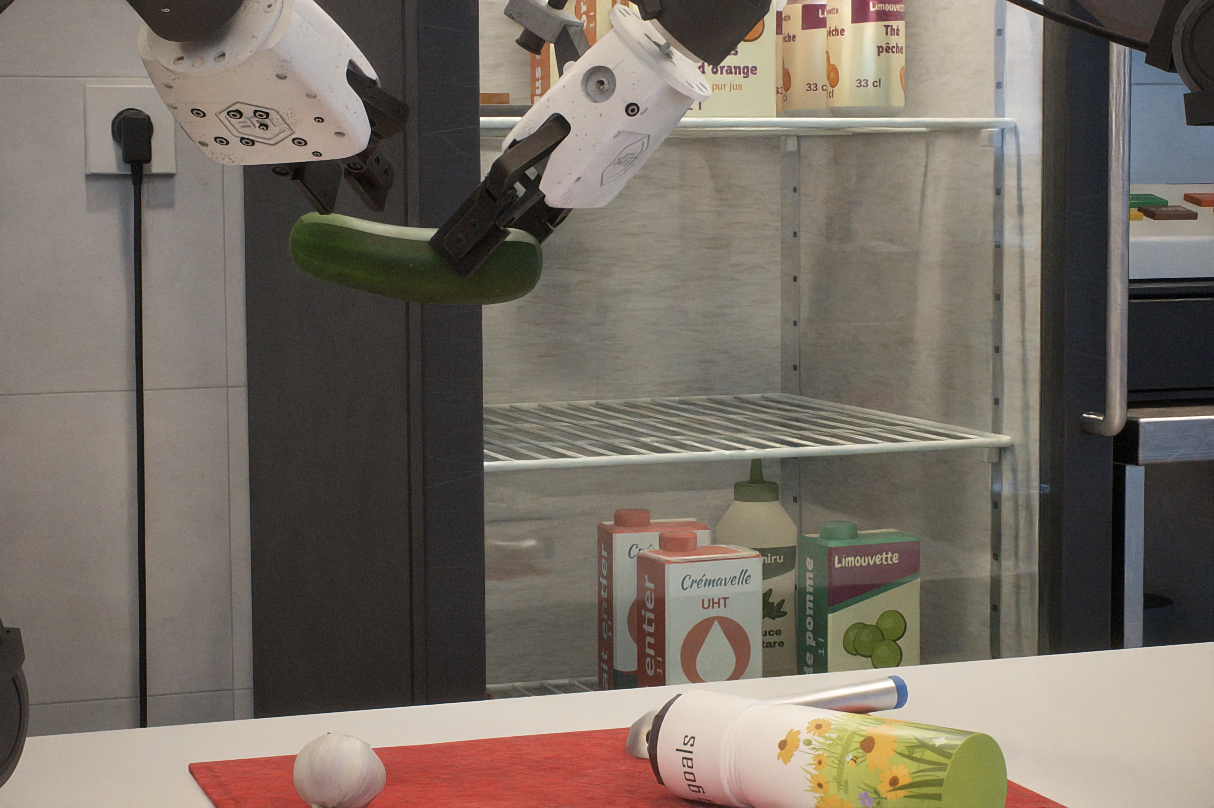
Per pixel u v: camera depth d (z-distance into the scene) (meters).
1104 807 1.442
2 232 2.400
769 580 2.457
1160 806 1.444
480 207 1.456
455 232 1.462
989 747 1.335
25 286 2.411
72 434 2.438
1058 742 1.607
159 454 2.468
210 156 1.373
